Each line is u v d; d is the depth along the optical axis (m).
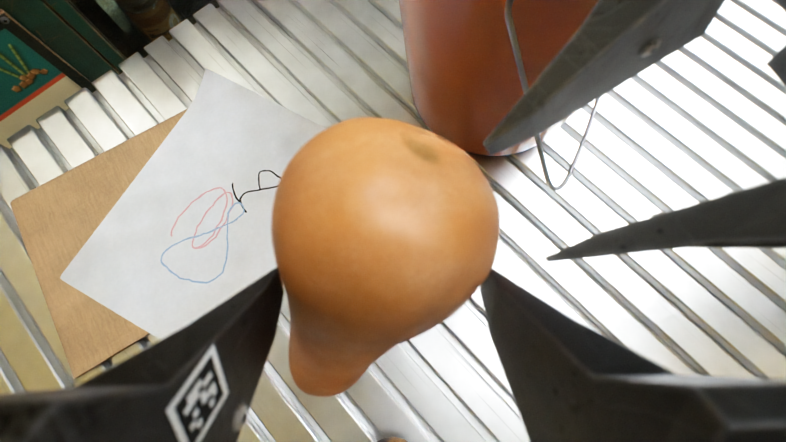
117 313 0.379
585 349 0.079
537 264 0.393
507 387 0.358
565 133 0.435
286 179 0.097
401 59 0.471
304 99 0.453
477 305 0.383
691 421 0.051
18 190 0.424
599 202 0.410
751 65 0.460
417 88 0.382
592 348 0.079
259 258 0.394
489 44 0.246
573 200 0.411
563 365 0.080
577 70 0.099
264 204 0.411
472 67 0.277
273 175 0.421
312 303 0.097
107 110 0.466
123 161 0.429
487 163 0.425
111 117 0.457
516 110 0.108
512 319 0.101
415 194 0.089
